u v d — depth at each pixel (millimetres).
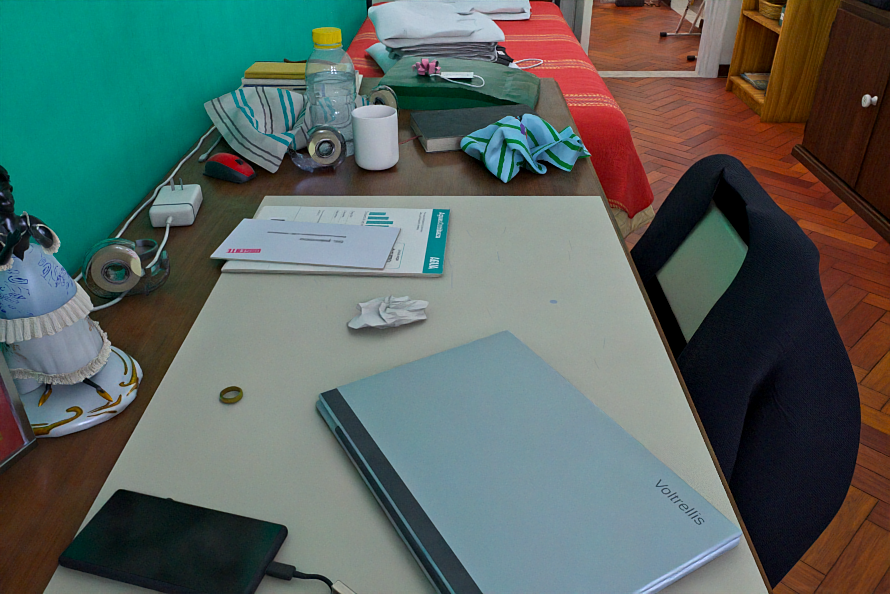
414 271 931
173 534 564
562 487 598
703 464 642
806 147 3230
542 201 1130
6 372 624
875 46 2699
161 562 542
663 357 779
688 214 1129
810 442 911
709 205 1104
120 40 1131
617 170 2141
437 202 1129
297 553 563
